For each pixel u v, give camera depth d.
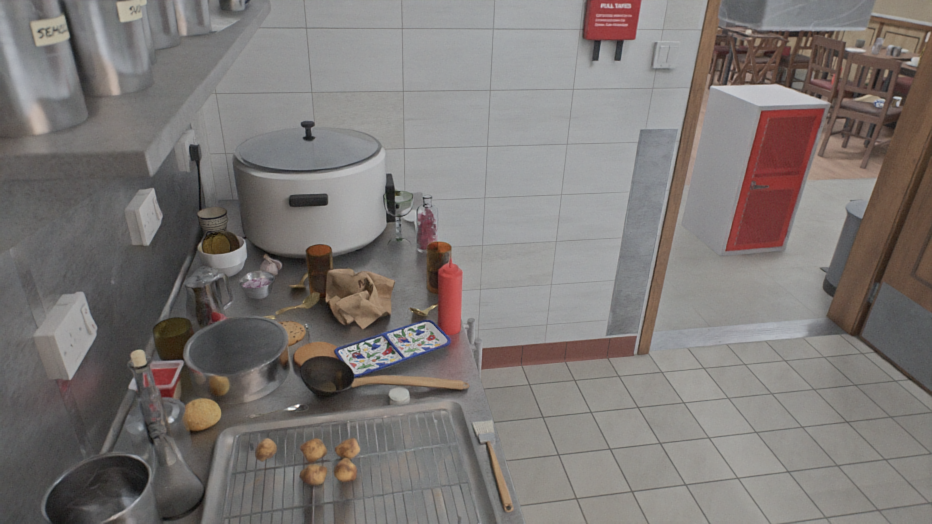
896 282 2.768
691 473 2.227
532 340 2.705
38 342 0.909
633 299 2.694
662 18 2.136
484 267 2.486
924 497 2.163
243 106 2.034
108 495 0.931
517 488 2.145
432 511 1.026
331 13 1.948
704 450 2.328
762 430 2.431
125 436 1.155
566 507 2.081
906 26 6.600
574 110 2.239
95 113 0.711
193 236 1.828
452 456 1.101
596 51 2.128
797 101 3.403
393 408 1.210
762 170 3.497
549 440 2.350
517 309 2.613
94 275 1.125
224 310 1.468
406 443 1.158
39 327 0.920
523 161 2.299
